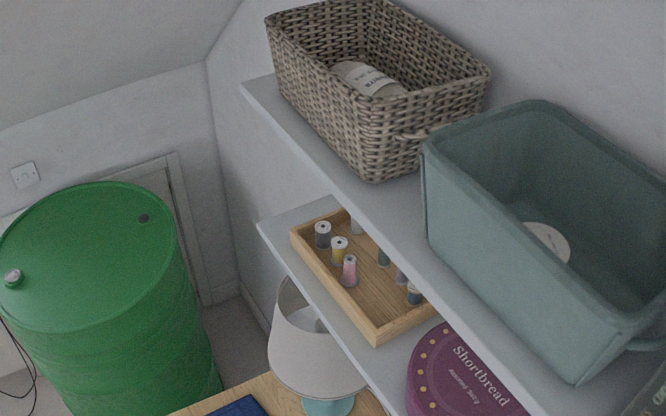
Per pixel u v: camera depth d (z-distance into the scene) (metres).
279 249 0.936
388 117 0.545
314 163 0.654
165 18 1.167
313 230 0.944
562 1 0.498
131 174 1.813
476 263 0.471
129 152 1.775
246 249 2.109
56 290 1.341
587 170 0.515
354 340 0.799
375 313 0.824
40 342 1.275
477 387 0.661
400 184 0.622
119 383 1.430
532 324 0.428
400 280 0.860
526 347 0.457
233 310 2.400
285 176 1.417
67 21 0.931
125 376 1.423
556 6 0.507
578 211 0.539
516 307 0.440
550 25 0.525
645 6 0.413
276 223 0.983
